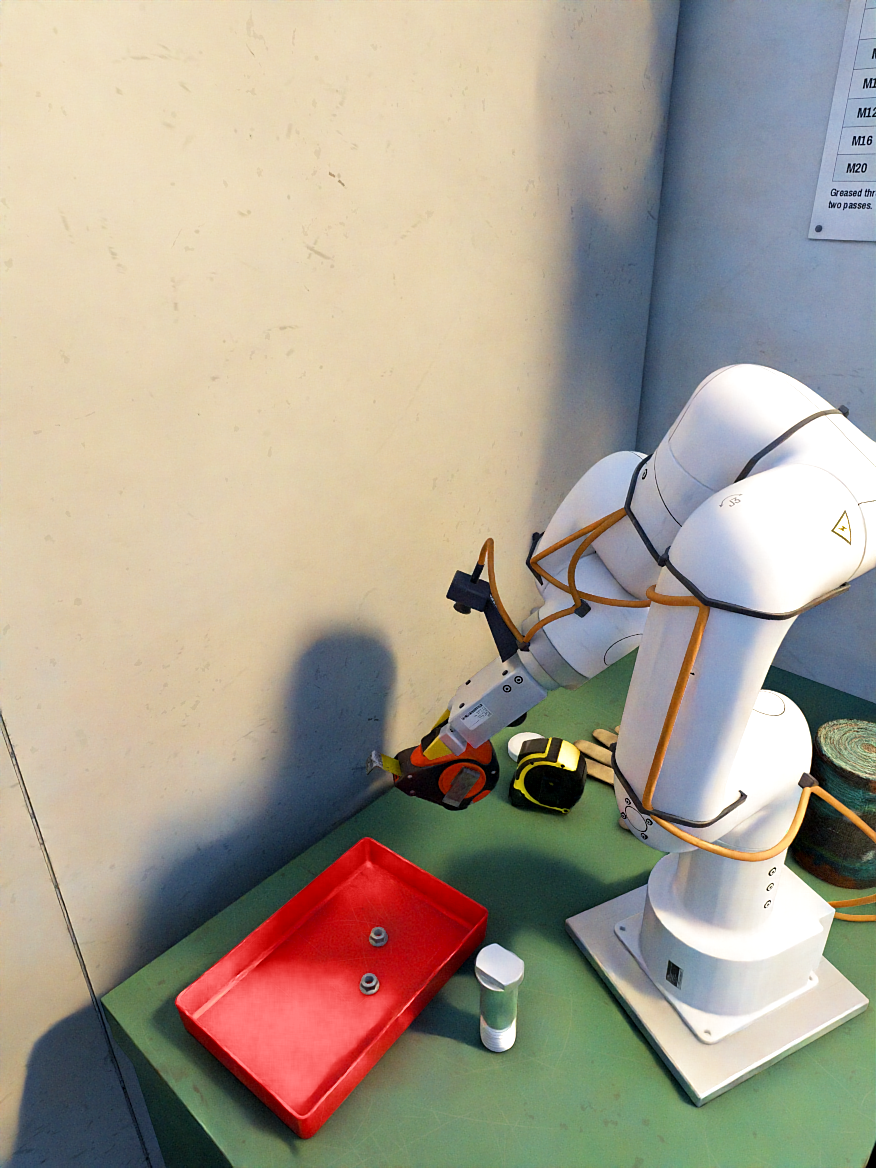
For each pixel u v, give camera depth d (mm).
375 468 906
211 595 792
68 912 782
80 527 672
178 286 671
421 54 780
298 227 738
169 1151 803
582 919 772
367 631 981
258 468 787
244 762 896
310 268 761
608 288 1138
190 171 648
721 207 1136
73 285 609
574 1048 675
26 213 571
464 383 973
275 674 889
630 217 1125
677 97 1123
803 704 1092
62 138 573
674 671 475
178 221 654
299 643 902
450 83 817
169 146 630
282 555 844
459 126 843
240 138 671
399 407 905
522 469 1119
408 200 823
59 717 711
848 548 444
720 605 432
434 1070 661
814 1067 658
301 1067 662
